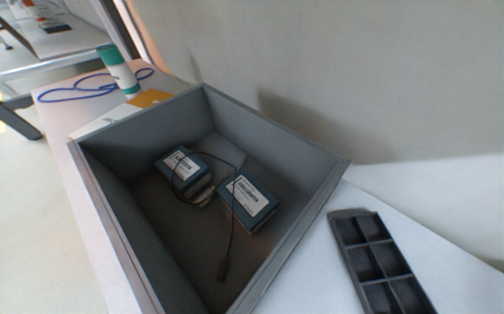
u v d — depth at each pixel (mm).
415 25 249
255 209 329
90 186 246
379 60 300
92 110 668
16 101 774
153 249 252
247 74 550
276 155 386
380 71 308
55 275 495
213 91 421
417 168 358
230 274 302
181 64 828
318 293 292
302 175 360
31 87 1262
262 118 346
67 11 1991
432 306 263
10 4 2513
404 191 407
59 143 547
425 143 323
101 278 310
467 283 298
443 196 354
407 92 298
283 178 423
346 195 412
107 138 339
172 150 468
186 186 369
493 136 258
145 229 289
